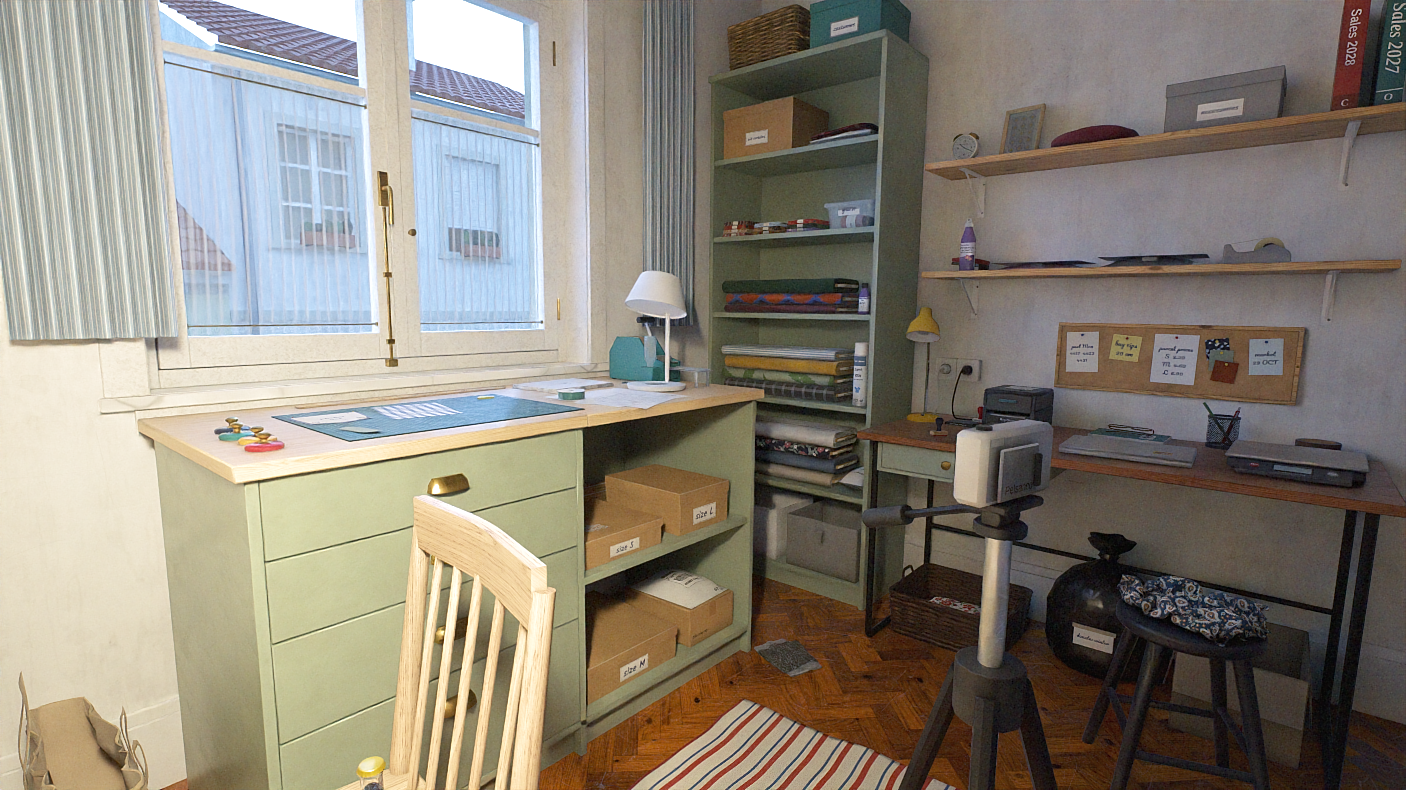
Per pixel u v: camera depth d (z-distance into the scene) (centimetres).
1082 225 237.8
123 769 118.7
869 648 236.1
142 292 148.7
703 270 299.7
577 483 168.3
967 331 266.8
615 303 262.5
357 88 196.6
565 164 252.2
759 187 317.8
